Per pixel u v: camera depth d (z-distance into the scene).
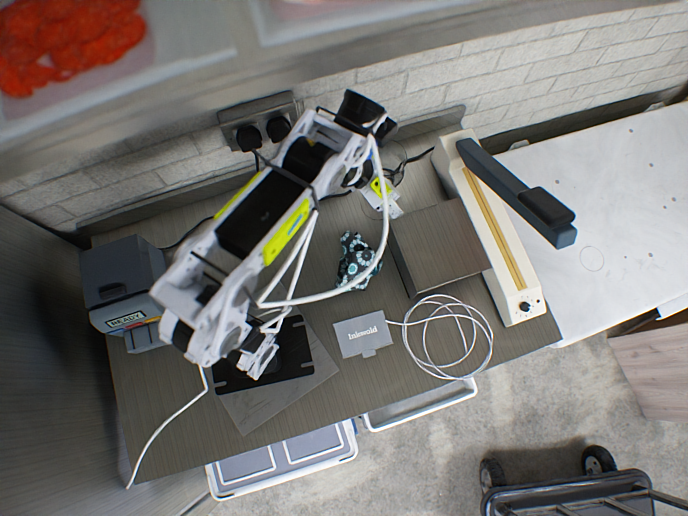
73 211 0.834
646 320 1.664
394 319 0.854
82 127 0.287
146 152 0.745
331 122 0.498
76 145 0.302
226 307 0.398
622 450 1.560
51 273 0.760
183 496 0.988
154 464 0.777
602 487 1.269
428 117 0.929
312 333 0.831
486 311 0.854
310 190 0.454
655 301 0.898
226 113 0.704
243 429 0.778
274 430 0.794
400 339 0.841
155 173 0.815
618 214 0.966
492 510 1.264
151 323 0.812
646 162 1.008
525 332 0.838
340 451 1.011
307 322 0.839
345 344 0.826
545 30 0.766
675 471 1.521
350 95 0.522
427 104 0.900
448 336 0.840
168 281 0.393
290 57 0.295
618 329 1.710
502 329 0.842
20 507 0.496
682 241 0.941
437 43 0.328
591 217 0.965
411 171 0.955
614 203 0.975
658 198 0.977
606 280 0.917
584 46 0.855
